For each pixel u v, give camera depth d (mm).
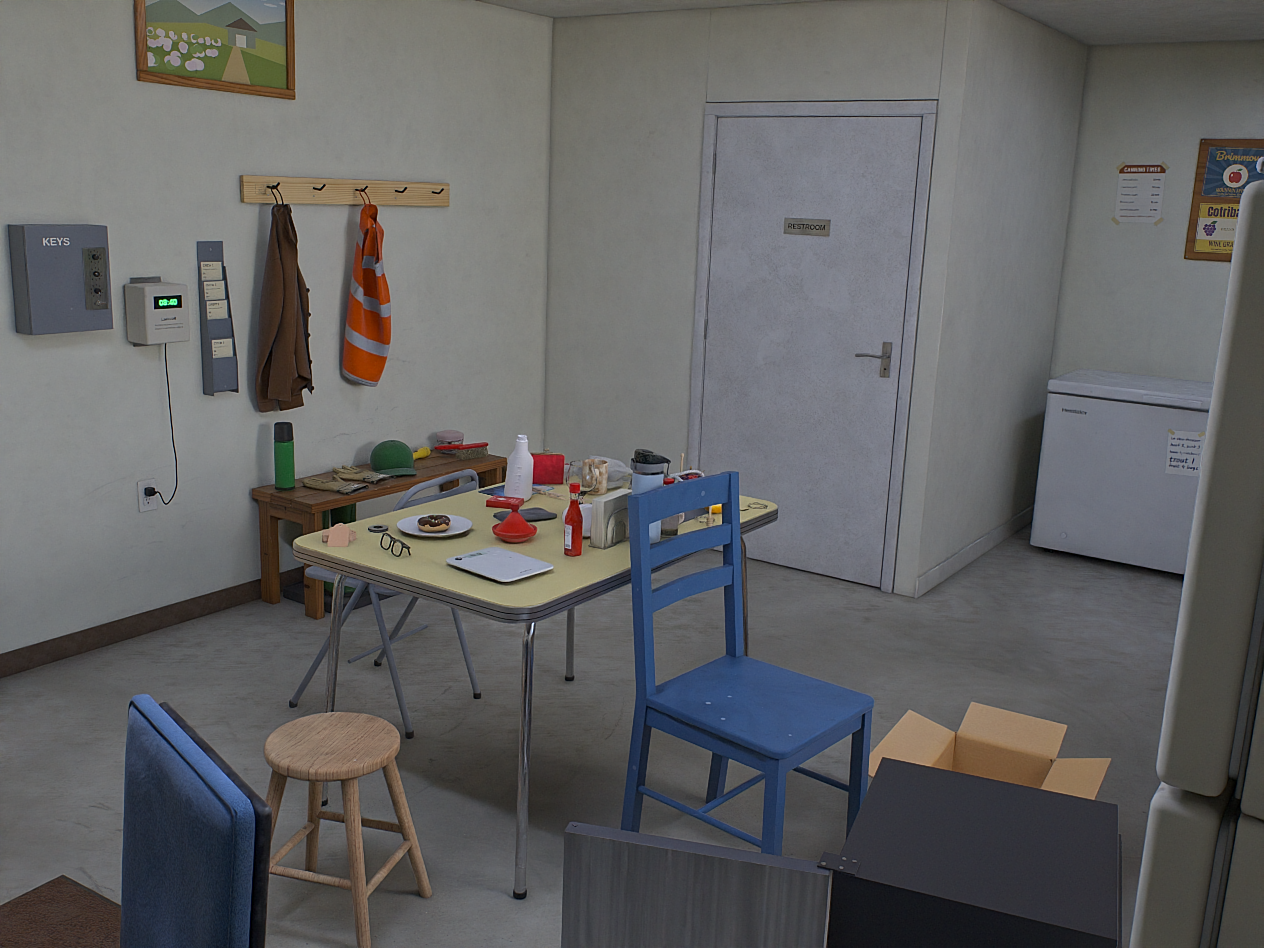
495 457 5350
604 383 5876
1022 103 5241
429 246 5268
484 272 5590
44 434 3947
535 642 4447
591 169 5712
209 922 1511
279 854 2692
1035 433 6249
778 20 5039
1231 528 887
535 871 2955
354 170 4850
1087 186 6043
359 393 5066
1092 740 3804
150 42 4025
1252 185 846
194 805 1540
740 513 3467
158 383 4267
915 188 4824
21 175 3750
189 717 3722
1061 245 6091
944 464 5153
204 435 4461
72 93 3842
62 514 4045
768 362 5339
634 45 5463
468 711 3840
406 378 5281
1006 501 6011
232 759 3464
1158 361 5986
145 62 4010
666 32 5356
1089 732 3862
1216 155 5677
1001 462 5835
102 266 3913
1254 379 862
